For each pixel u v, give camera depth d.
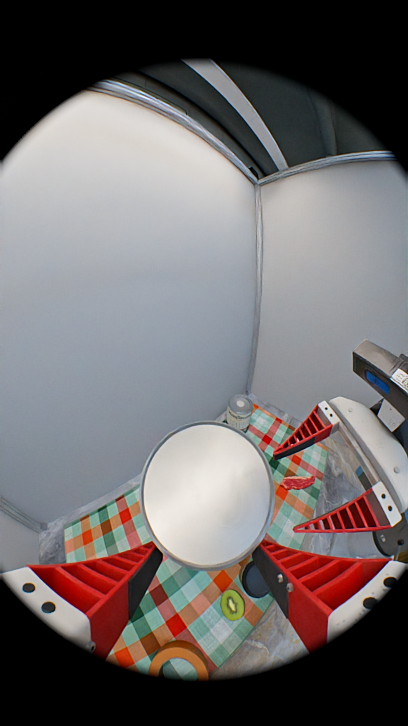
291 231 0.348
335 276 0.294
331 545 0.148
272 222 0.384
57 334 0.170
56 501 0.201
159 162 0.157
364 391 0.295
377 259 0.165
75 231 0.133
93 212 0.139
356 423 0.090
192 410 0.486
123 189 0.150
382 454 0.054
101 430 0.275
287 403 0.589
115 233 0.181
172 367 0.373
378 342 0.231
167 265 0.274
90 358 0.225
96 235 0.160
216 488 0.083
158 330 0.313
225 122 0.391
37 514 0.154
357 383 0.315
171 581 0.156
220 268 0.378
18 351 0.122
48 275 0.130
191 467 0.098
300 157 0.636
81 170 0.087
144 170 0.151
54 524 0.184
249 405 0.508
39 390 0.162
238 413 0.477
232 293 0.448
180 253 0.283
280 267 0.439
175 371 0.384
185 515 0.069
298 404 0.541
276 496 0.311
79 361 0.211
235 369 0.605
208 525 0.063
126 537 0.228
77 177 0.089
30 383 0.147
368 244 0.170
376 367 0.067
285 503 0.287
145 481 0.087
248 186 0.328
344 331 0.323
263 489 0.078
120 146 0.098
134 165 0.135
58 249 0.126
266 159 0.751
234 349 0.554
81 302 0.185
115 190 0.142
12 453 0.120
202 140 0.169
